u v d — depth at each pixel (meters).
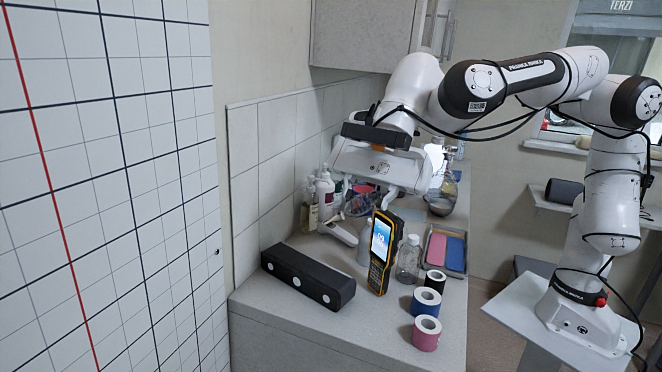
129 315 0.559
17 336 0.407
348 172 0.657
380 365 0.726
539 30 1.770
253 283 0.888
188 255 0.665
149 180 0.542
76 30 0.401
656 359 1.732
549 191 1.834
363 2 0.892
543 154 1.952
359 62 0.946
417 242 0.893
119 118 0.473
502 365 1.788
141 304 0.578
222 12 0.628
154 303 0.606
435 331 0.714
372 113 0.613
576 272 0.928
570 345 0.936
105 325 0.519
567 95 0.703
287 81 0.906
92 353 0.508
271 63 0.816
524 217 2.103
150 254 0.575
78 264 0.460
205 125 0.637
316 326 0.769
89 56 0.420
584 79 0.691
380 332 0.766
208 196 0.686
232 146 0.727
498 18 1.817
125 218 0.515
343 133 0.621
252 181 0.830
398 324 0.792
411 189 0.598
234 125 0.719
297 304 0.829
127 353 0.571
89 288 0.482
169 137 0.563
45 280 0.424
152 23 0.492
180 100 0.569
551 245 2.101
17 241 0.387
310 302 0.838
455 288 0.926
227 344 0.875
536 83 0.611
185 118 0.587
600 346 0.922
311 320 0.785
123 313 0.547
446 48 1.811
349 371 0.766
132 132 0.497
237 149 0.746
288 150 0.979
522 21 1.784
